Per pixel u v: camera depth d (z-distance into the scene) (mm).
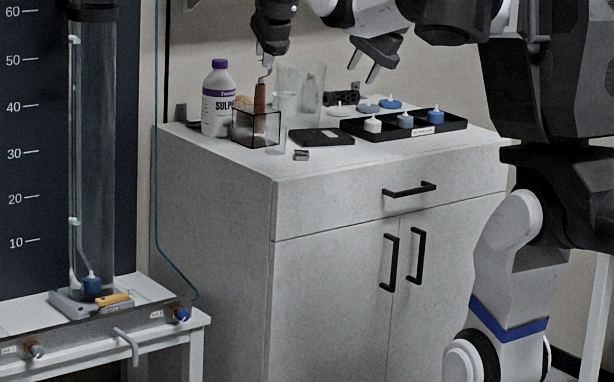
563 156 1928
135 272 2750
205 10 2722
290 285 2462
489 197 2792
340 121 2745
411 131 2722
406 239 2648
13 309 2508
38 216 2542
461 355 2168
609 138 3343
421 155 2606
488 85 2001
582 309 3514
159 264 2780
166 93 2721
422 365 2810
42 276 2590
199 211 2606
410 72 3198
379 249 2602
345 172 2471
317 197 2441
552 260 2129
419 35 1879
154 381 2888
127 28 2552
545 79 1894
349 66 2565
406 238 2648
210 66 2776
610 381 3452
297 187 2398
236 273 2528
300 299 2492
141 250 2798
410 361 2778
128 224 2698
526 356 2175
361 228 2548
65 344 2338
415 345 2772
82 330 2355
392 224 2606
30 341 2279
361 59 3072
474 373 2152
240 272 2515
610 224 1861
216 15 2746
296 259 2452
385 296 2658
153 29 2648
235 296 2544
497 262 2080
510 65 1936
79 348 2352
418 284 2653
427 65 3232
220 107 2610
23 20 2390
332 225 2490
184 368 2575
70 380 2771
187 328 2508
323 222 2471
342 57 3029
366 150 2607
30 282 2575
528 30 1858
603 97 1873
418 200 2637
